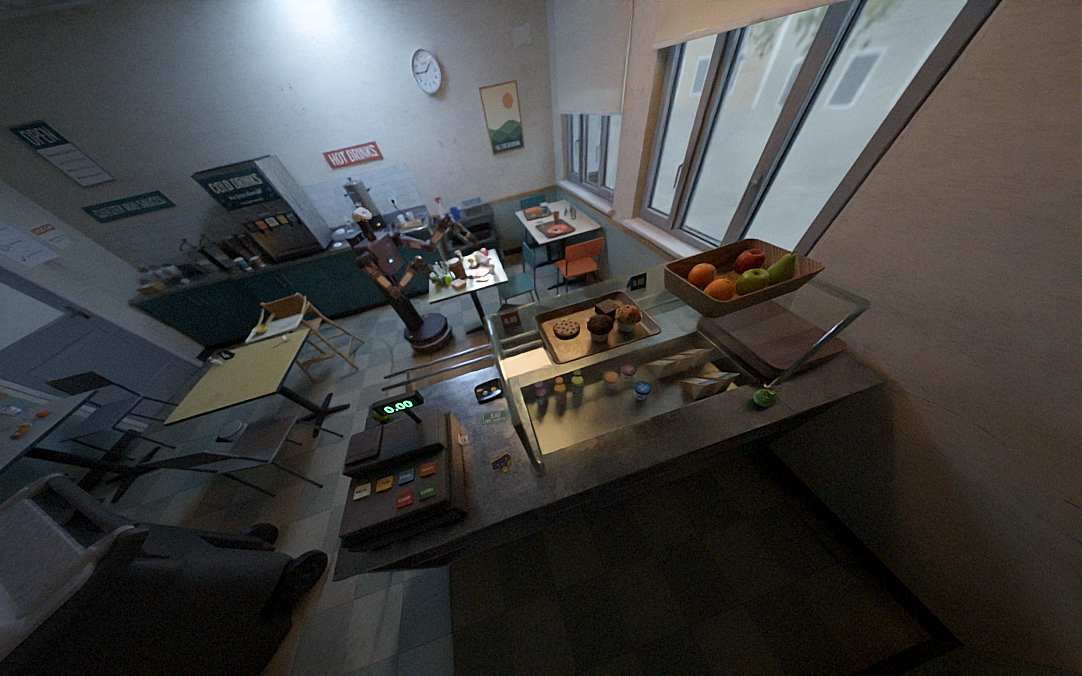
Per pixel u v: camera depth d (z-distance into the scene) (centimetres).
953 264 75.7
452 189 329.3
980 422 79.8
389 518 74.6
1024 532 78.3
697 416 96.0
